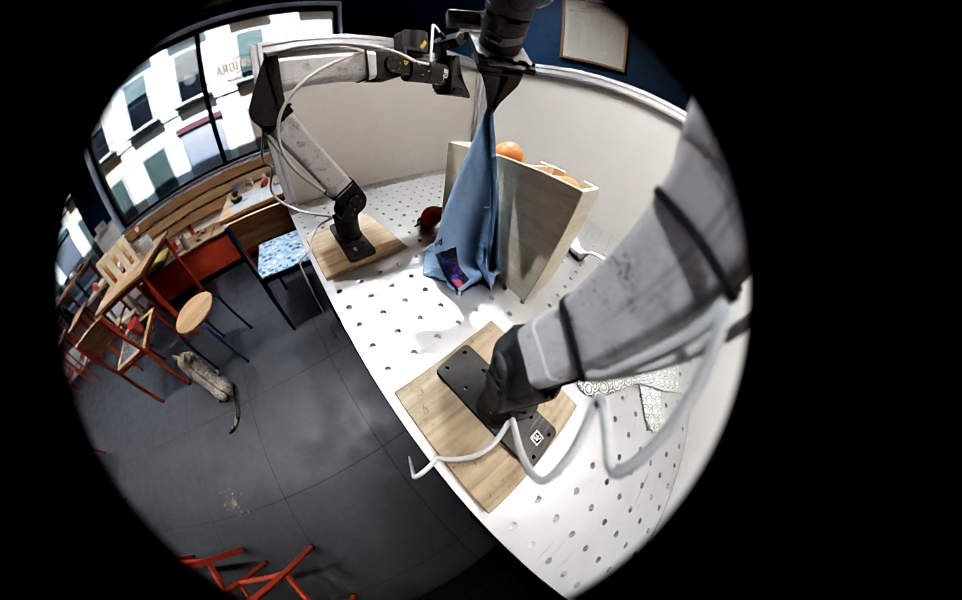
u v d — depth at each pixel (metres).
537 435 0.202
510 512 0.151
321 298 1.451
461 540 0.480
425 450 0.223
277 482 0.640
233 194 1.025
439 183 0.865
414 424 0.247
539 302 0.386
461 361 0.286
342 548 0.452
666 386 0.196
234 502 0.500
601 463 0.160
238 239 0.737
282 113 0.218
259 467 0.674
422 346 0.330
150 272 1.057
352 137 0.682
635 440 0.161
